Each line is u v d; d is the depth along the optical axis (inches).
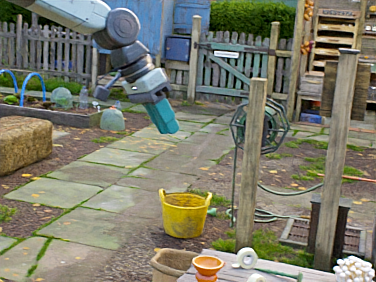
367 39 382.11
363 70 135.90
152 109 47.93
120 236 156.35
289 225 169.10
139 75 45.63
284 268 67.43
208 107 356.70
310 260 149.32
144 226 164.27
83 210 173.22
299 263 146.08
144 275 135.43
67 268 136.07
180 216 155.84
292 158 250.34
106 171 212.97
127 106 342.09
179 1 366.55
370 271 61.96
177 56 357.04
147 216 171.98
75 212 171.20
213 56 352.48
